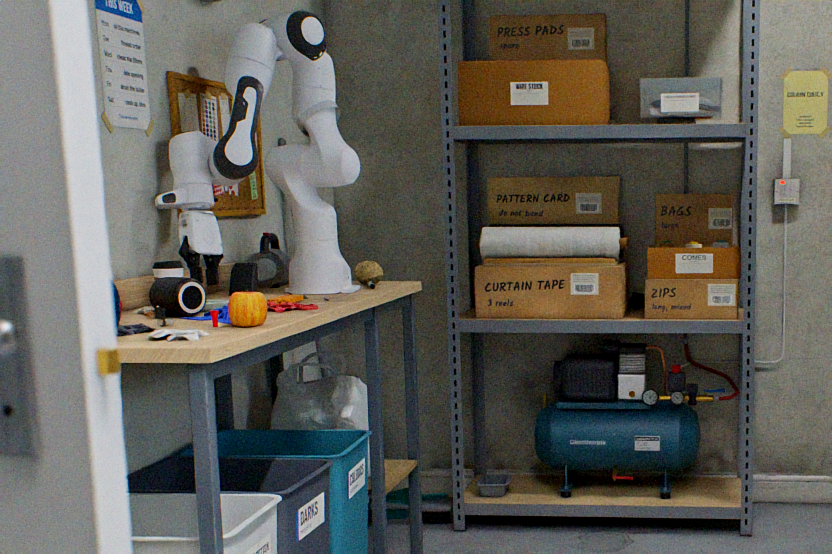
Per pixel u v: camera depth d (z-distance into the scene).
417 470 3.537
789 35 3.951
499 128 3.646
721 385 4.167
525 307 3.770
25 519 0.889
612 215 3.977
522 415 4.240
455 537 3.811
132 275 2.712
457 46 4.038
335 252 3.074
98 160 0.870
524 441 4.256
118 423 0.901
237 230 3.310
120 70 2.654
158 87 2.839
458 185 4.118
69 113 0.837
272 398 3.532
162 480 2.730
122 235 2.666
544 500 3.881
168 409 2.895
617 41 3.996
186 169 2.769
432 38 4.040
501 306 3.777
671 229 3.940
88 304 0.862
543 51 3.905
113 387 0.894
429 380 4.244
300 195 3.022
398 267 4.183
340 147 2.998
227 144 2.739
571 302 3.754
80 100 0.849
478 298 3.780
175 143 2.771
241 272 3.015
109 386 0.889
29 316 0.860
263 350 2.312
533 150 4.078
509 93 3.664
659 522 3.969
